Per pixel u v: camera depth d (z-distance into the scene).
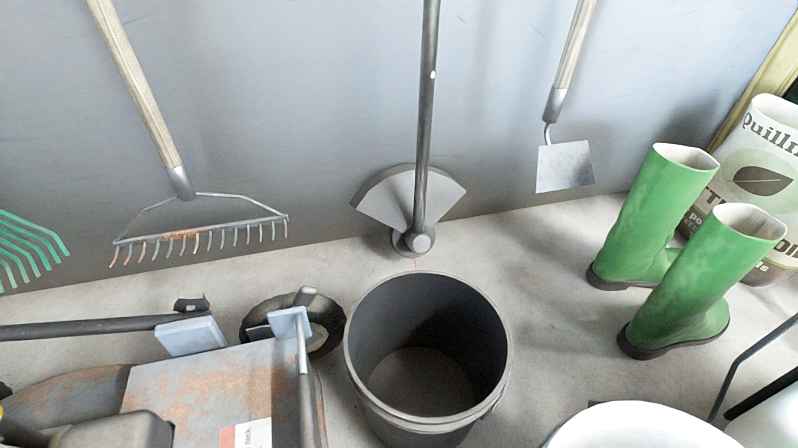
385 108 0.811
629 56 0.869
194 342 0.537
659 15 0.817
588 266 0.980
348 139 0.840
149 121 0.638
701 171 0.672
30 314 0.863
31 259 0.768
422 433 0.516
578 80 0.880
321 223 0.987
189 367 0.532
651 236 0.790
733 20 0.870
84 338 0.822
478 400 0.689
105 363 0.781
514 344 0.821
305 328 0.558
